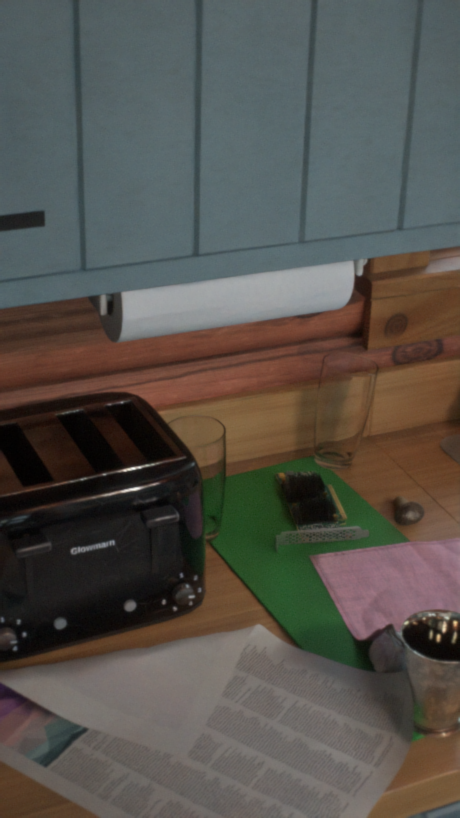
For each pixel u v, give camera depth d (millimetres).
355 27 1161
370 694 1295
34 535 1273
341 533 1563
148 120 1121
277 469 1707
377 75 1193
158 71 1104
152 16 1080
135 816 1150
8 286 1163
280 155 1190
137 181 1144
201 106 1136
